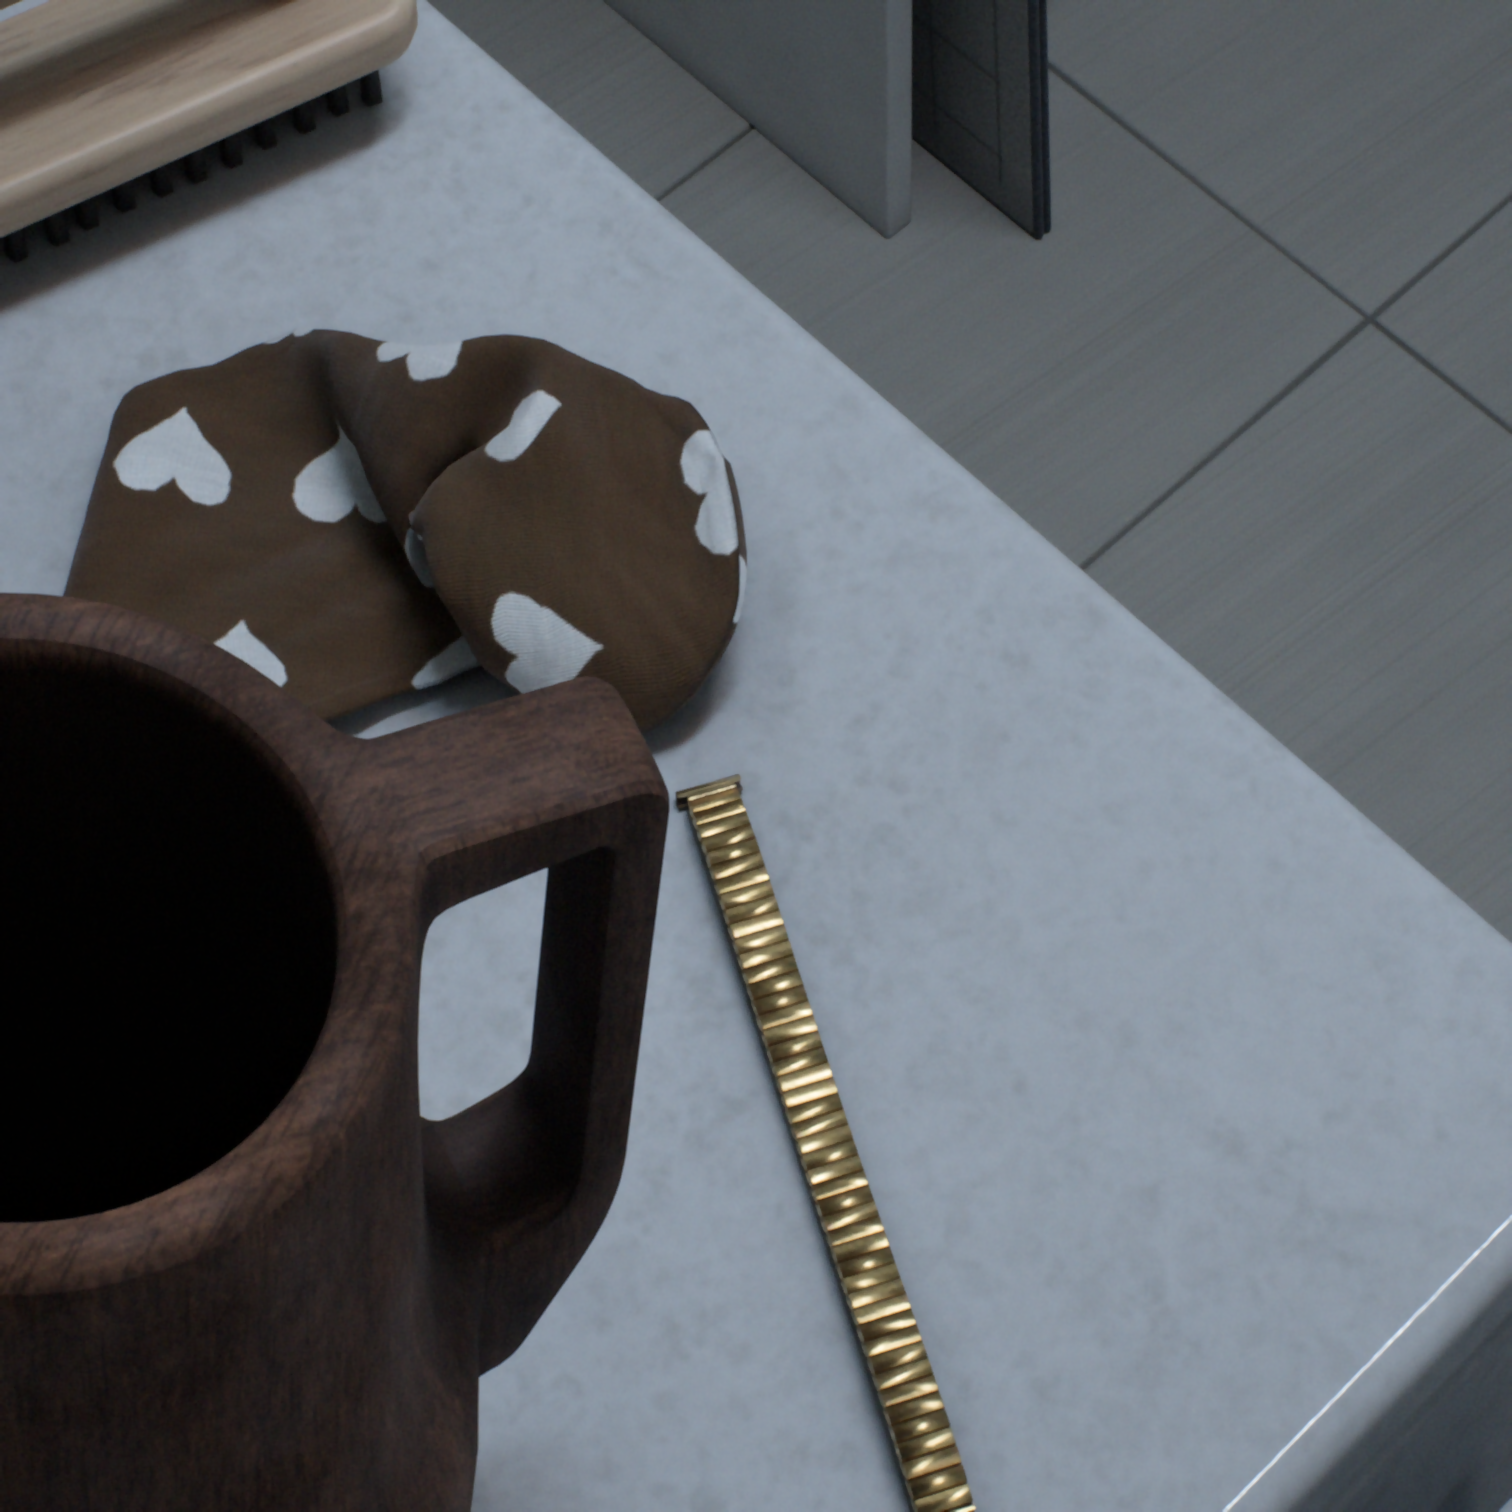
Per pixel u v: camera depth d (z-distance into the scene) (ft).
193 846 1.973
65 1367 1.719
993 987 2.481
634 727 1.917
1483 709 6.718
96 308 2.821
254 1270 1.740
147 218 2.869
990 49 7.109
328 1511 1.899
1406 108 7.509
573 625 2.553
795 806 2.562
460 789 1.868
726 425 2.744
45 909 2.038
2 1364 1.711
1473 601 6.848
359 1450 1.905
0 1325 1.692
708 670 2.569
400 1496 1.960
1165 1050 2.451
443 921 2.520
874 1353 2.317
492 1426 2.321
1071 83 7.584
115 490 2.680
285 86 2.824
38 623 1.891
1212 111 7.520
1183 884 2.520
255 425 2.736
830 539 2.685
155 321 2.813
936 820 2.553
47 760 1.947
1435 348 7.175
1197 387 7.136
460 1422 2.019
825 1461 2.302
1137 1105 2.430
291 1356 1.808
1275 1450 2.298
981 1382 2.328
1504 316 7.213
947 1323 2.350
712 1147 2.422
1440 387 7.121
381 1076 1.777
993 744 2.585
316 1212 1.758
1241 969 2.483
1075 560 6.923
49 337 2.807
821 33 7.182
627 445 2.623
